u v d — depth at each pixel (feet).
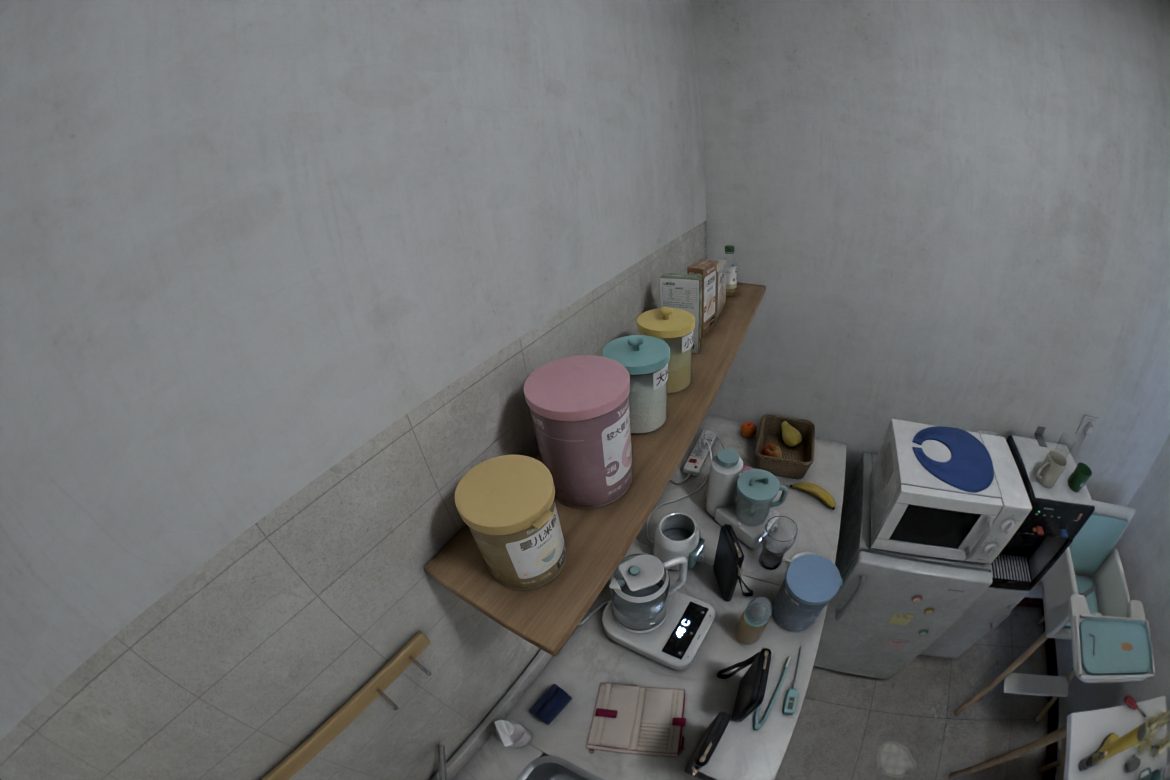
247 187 0.749
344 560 1.148
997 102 1.928
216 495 0.761
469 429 1.644
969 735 2.017
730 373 4.784
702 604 2.730
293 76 0.754
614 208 2.387
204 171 0.634
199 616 0.653
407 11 0.970
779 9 2.668
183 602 0.617
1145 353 1.489
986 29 1.634
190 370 0.694
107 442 0.485
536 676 2.400
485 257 1.568
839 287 3.647
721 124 3.553
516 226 1.688
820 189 3.338
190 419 0.699
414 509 1.425
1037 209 2.081
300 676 0.934
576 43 1.759
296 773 0.785
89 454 0.435
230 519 0.794
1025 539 2.520
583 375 1.685
